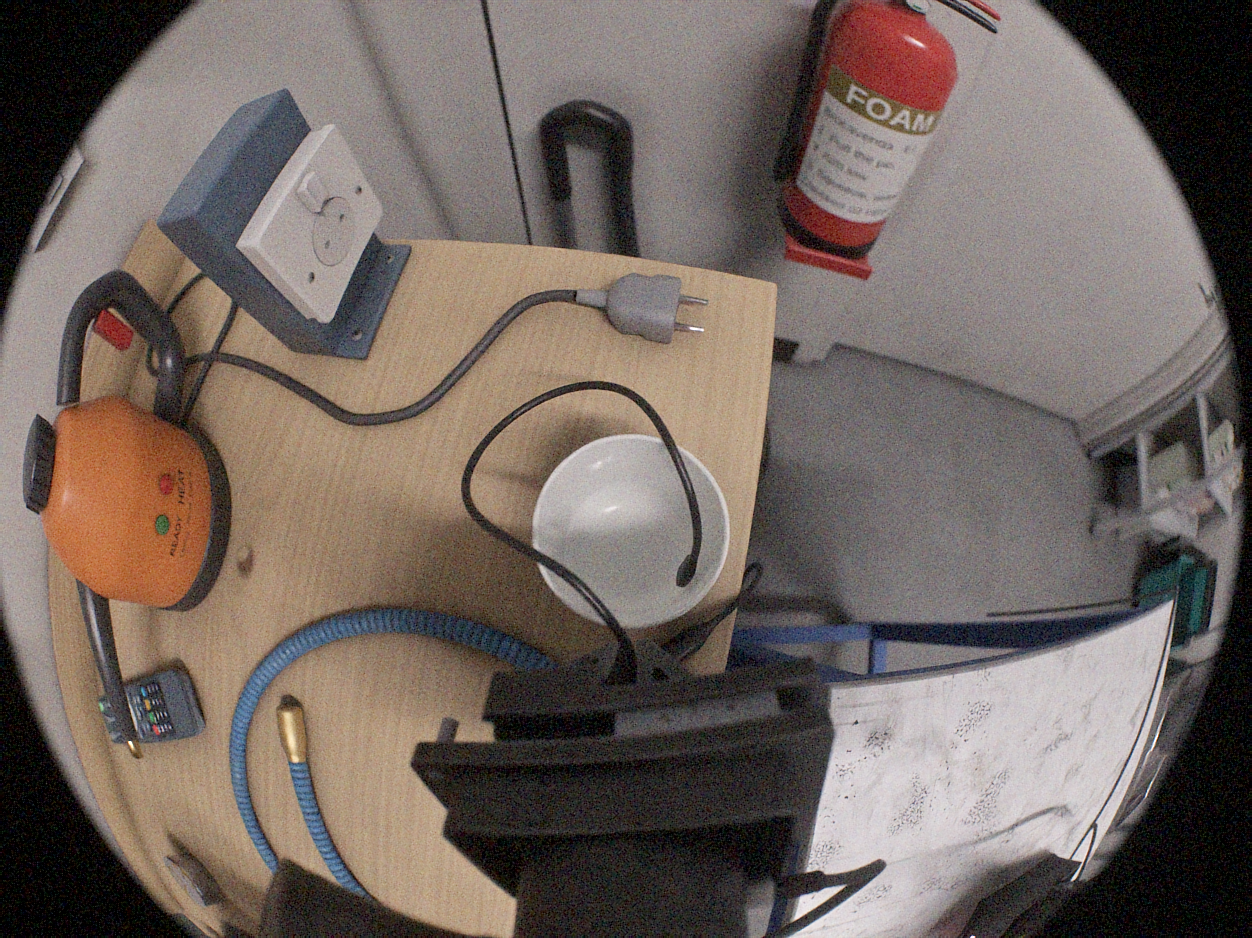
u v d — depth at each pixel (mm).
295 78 408
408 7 440
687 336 308
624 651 174
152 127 216
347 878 221
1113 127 243
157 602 238
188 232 167
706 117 621
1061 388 1071
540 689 134
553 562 170
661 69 548
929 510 1164
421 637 271
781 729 107
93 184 163
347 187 241
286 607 277
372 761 253
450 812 103
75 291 211
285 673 266
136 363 330
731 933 76
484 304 319
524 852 106
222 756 250
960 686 215
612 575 271
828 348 1190
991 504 1157
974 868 180
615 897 81
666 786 104
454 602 276
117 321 204
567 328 312
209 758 248
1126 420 936
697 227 873
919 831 195
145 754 243
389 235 785
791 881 103
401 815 244
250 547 287
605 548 274
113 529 180
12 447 136
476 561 281
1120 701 193
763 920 917
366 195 262
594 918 77
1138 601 1027
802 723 107
